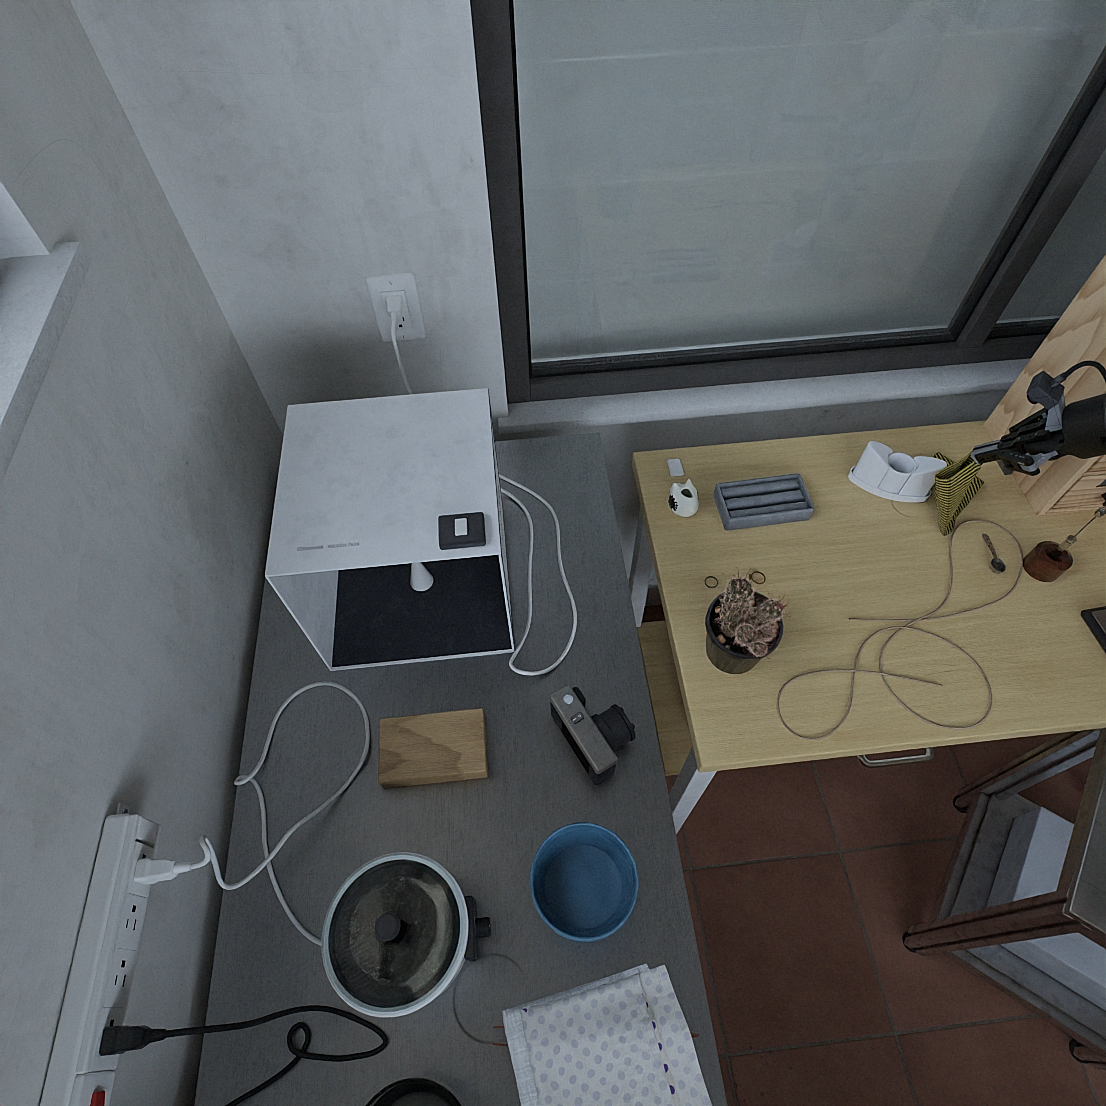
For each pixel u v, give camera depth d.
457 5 0.749
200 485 0.903
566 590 1.017
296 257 0.971
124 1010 0.593
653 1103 0.692
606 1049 0.708
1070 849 1.056
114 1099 0.617
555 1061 0.705
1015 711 0.951
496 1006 0.745
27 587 0.570
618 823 0.843
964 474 1.022
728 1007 1.411
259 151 0.851
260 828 0.846
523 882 0.810
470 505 0.791
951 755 1.676
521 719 0.914
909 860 1.552
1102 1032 1.257
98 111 0.746
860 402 1.306
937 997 1.414
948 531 1.106
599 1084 0.699
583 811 0.851
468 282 1.031
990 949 1.329
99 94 0.751
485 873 0.815
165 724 0.762
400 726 0.881
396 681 0.946
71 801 0.598
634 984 0.746
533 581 1.027
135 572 0.731
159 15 0.730
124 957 0.600
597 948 0.772
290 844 0.836
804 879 1.535
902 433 1.222
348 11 0.744
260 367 1.121
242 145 0.843
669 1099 0.695
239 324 1.051
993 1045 1.370
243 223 0.923
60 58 0.686
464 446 0.839
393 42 0.771
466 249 0.987
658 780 0.869
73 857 0.594
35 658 0.571
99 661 0.656
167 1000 0.714
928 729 0.939
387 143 0.858
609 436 1.343
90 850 0.617
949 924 1.303
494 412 1.258
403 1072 0.716
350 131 0.843
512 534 1.072
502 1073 0.714
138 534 0.744
